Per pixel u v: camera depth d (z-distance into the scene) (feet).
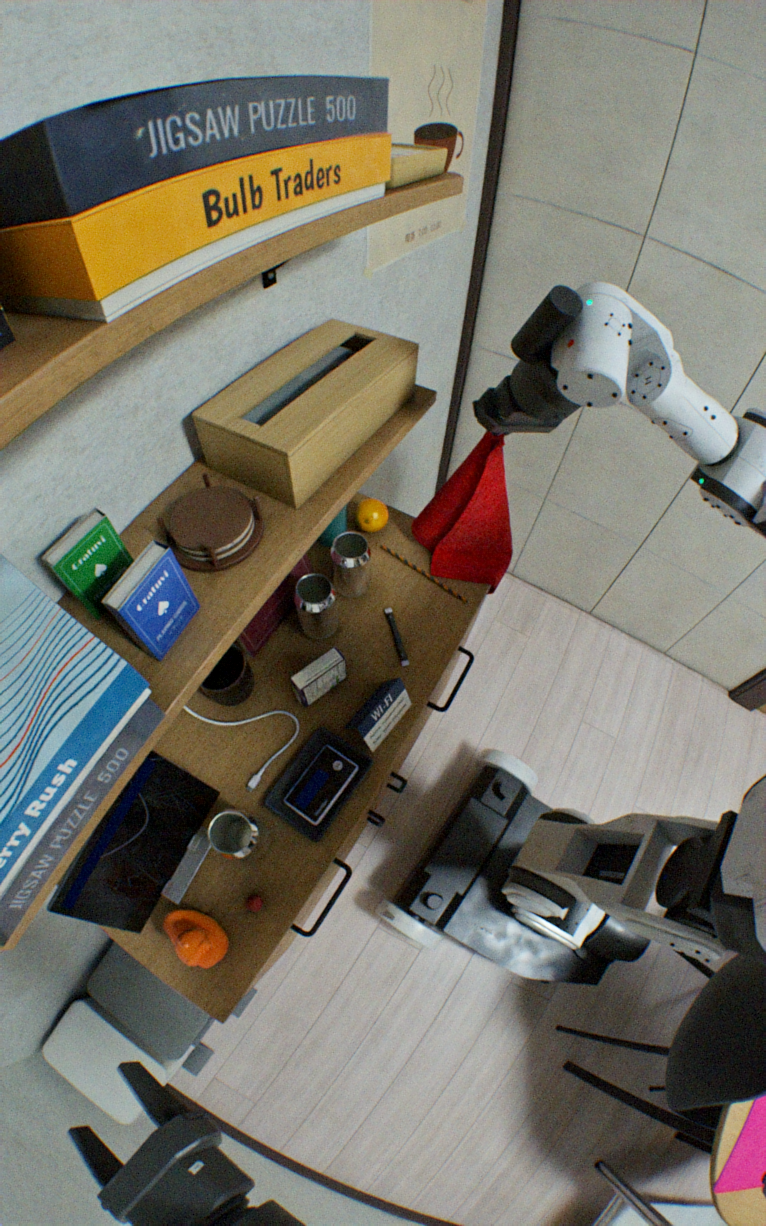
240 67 0.827
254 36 0.760
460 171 2.199
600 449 3.928
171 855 1.887
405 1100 3.139
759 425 1.308
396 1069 3.315
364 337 1.793
